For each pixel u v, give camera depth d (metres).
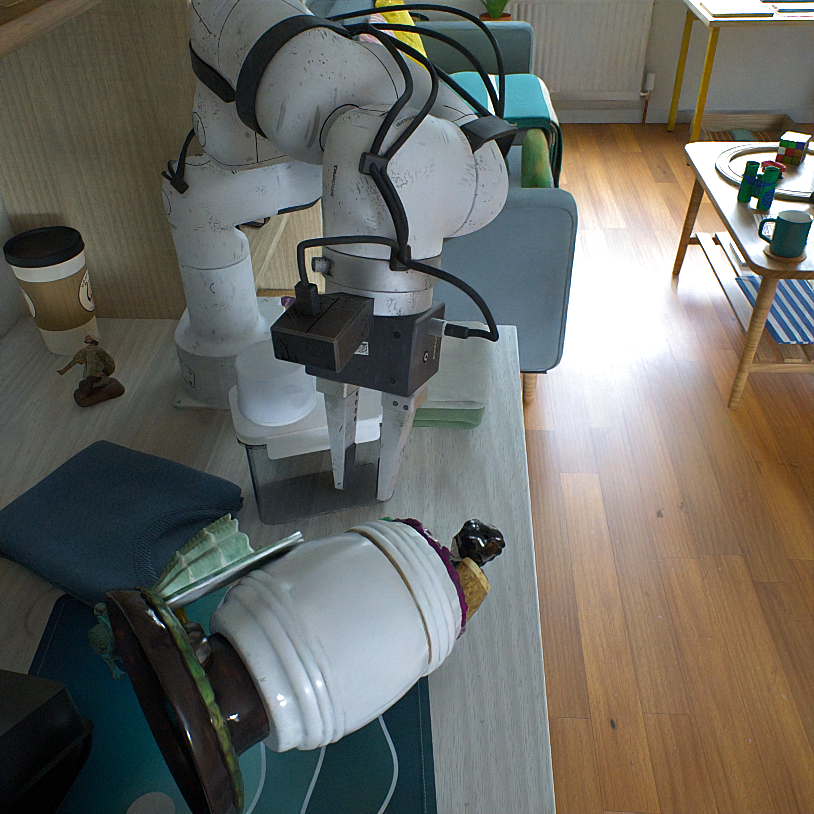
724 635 1.672
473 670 0.683
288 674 0.515
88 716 0.654
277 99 0.530
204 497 0.834
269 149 0.686
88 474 0.866
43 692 0.576
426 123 0.488
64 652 0.703
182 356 0.959
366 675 0.533
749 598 1.746
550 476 2.067
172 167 0.849
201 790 0.589
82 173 1.085
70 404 0.993
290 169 0.876
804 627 1.684
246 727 0.520
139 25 0.971
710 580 1.788
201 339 0.953
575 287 2.848
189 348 0.949
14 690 0.576
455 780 0.607
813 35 3.937
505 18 3.696
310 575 0.549
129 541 0.787
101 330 1.130
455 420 0.930
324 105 0.528
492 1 3.627
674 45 4.001
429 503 0.844
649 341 2.562
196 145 1.053
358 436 0.765
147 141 1.054
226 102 0.639
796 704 1.544
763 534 1.894
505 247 1.982
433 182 0.492
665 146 3.943
